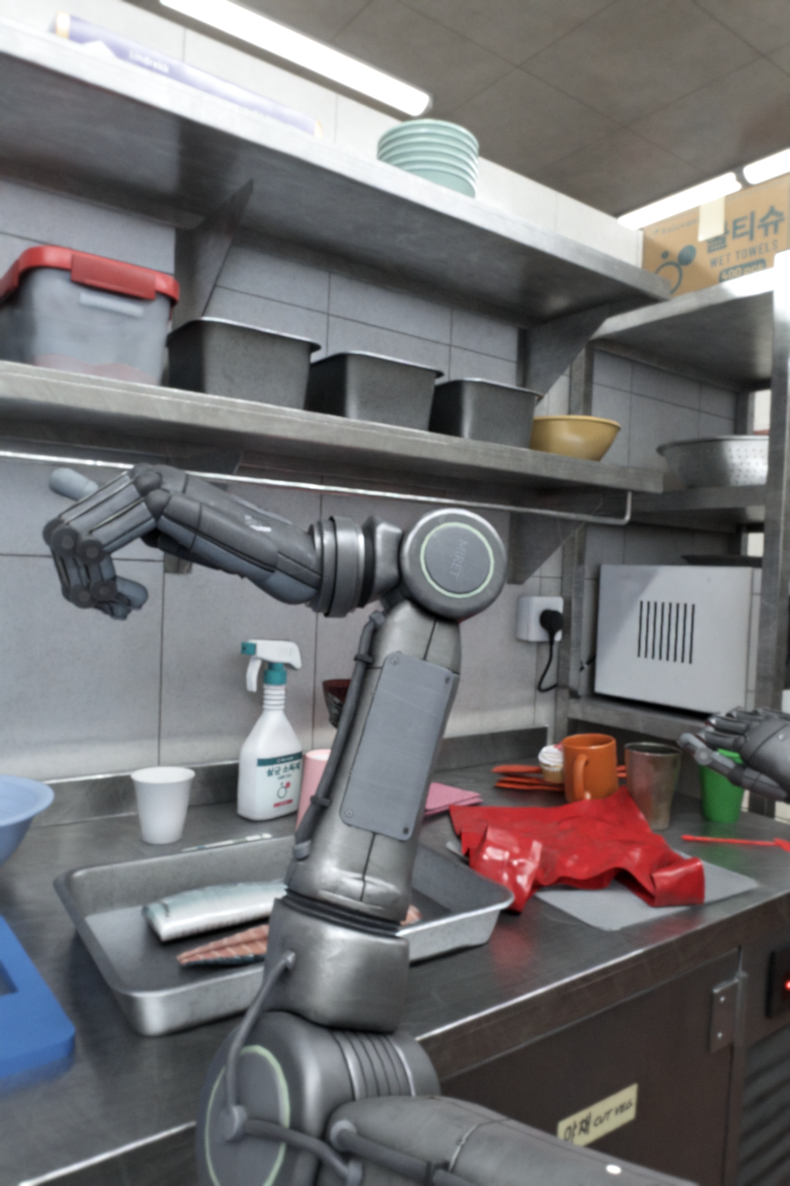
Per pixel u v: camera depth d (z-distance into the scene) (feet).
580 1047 2.320
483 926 2.418
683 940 2.569
